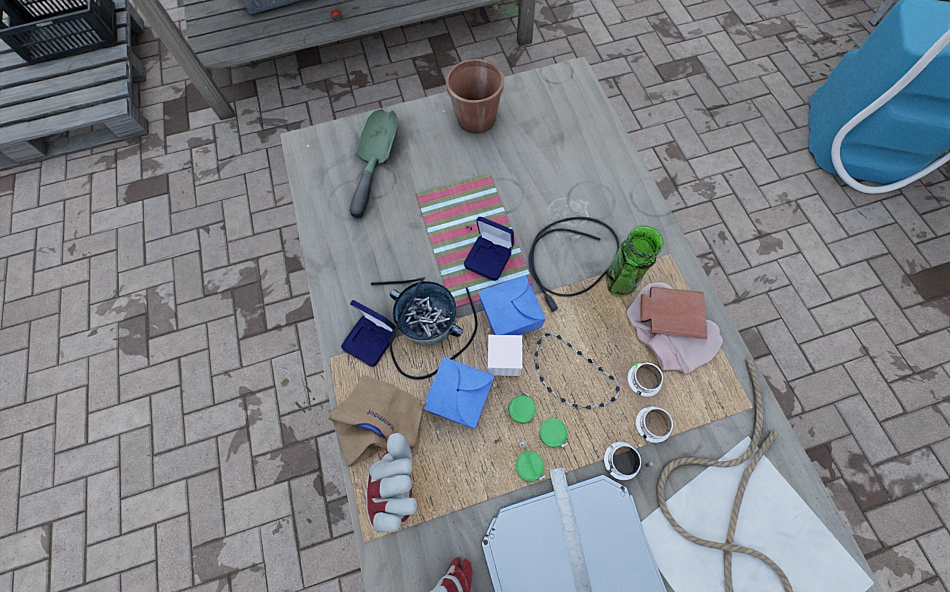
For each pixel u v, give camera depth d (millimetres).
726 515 806
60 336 1813
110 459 1630
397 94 2257
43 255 1953
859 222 1931
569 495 815
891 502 1530
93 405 1706
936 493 1536
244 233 1973
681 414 873
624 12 2443
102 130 2184
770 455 843
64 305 1862
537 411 880
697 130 2135
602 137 1129
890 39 1670
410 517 815
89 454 1639
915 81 1587
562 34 2391
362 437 839
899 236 1902
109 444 1650
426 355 927
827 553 781
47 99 2103
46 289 1891
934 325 1756
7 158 2131
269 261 1920
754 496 817
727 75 2260
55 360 1775
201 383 1728
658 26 2400
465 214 1050
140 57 2391
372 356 915
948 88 1563
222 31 2105
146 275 1907
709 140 2111
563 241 1021
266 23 2119
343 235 1039
